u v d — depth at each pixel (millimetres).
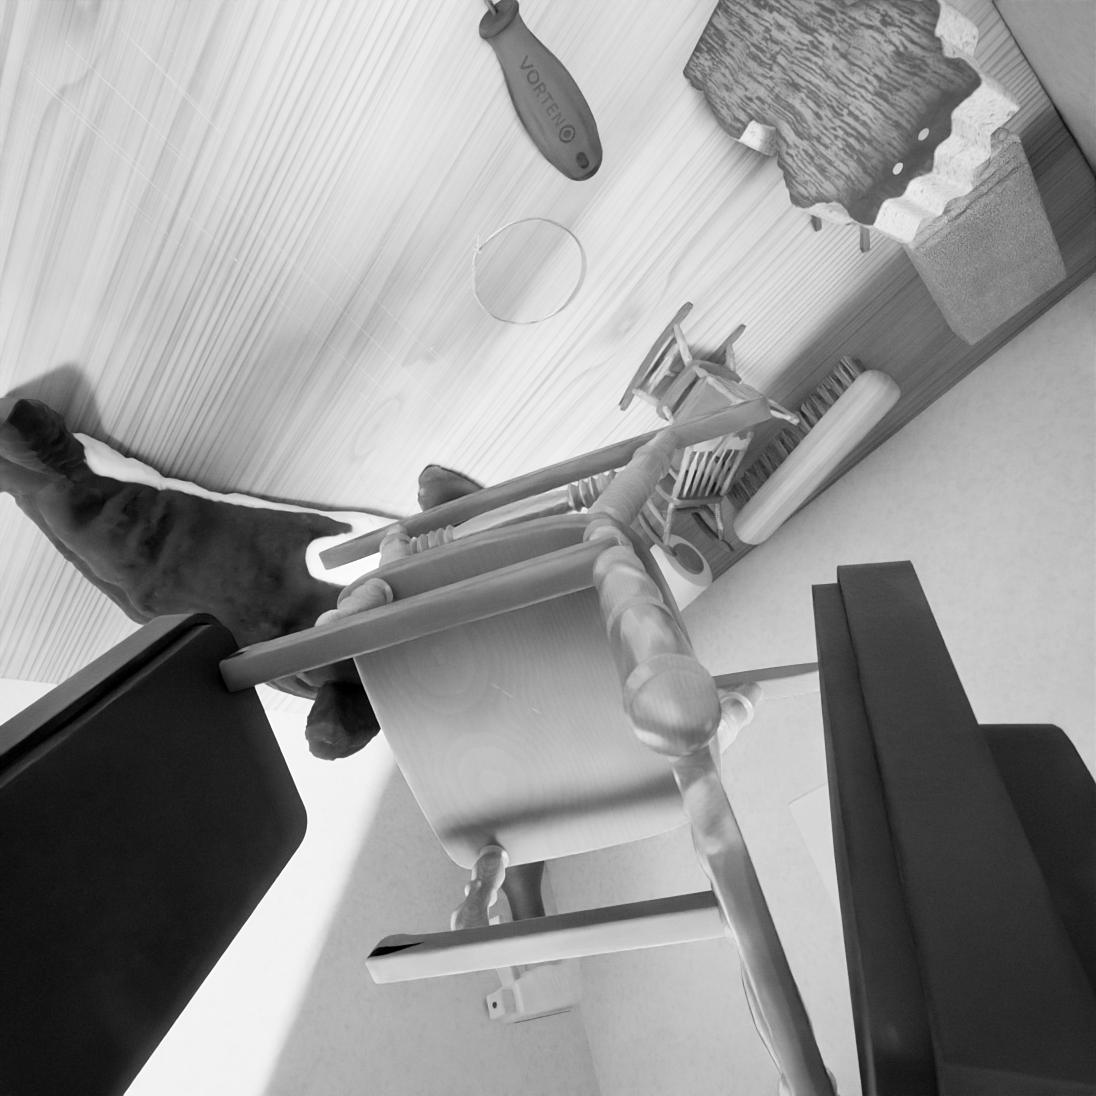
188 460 425
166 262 338
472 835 98
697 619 659
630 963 623
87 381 373
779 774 561
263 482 450
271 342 380
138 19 271
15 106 282
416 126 318
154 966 67
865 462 569
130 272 337
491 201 350
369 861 619
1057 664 439
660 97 332
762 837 559
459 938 83
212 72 287
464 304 389
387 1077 525
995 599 474
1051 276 438
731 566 642
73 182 305
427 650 92
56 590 479
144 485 397
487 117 322
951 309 440
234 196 323
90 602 495
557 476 116
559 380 442
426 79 305
